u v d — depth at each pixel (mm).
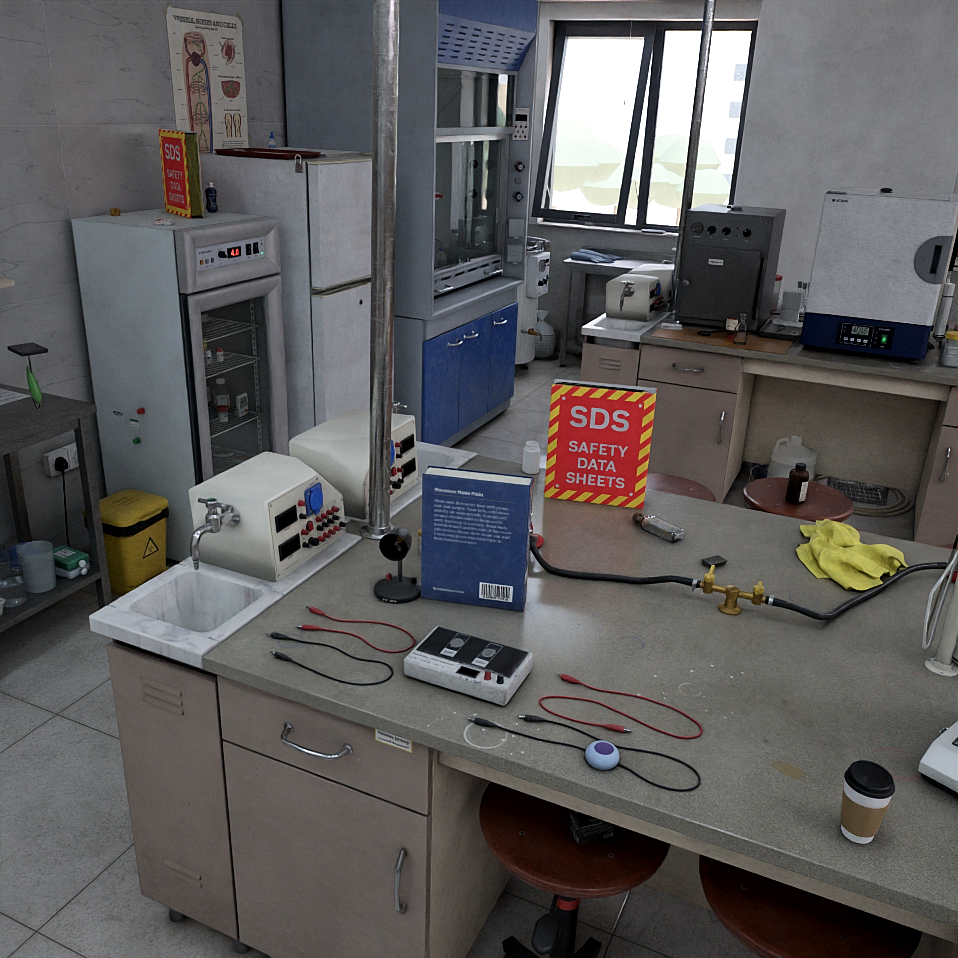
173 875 2006
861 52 5484
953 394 3708
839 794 1397
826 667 1717
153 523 3481
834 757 1477
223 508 1842
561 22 6523
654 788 1396
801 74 5657
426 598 1901
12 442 2864
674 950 2128
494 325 5272
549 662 1702
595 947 2059
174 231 3191
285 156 3639
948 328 4523
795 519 2337
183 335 3338
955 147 5440
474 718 1540
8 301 3272
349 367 4062
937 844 1308
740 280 4195
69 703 2906
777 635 1816
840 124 5657
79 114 3393
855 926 1503
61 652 3166
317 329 3833
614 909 2231
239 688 1712
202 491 1934
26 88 3176
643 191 6668
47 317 3436
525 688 1623
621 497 2366
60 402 3102
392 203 1892
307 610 1845
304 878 1818
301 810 1752
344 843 1730
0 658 3121
